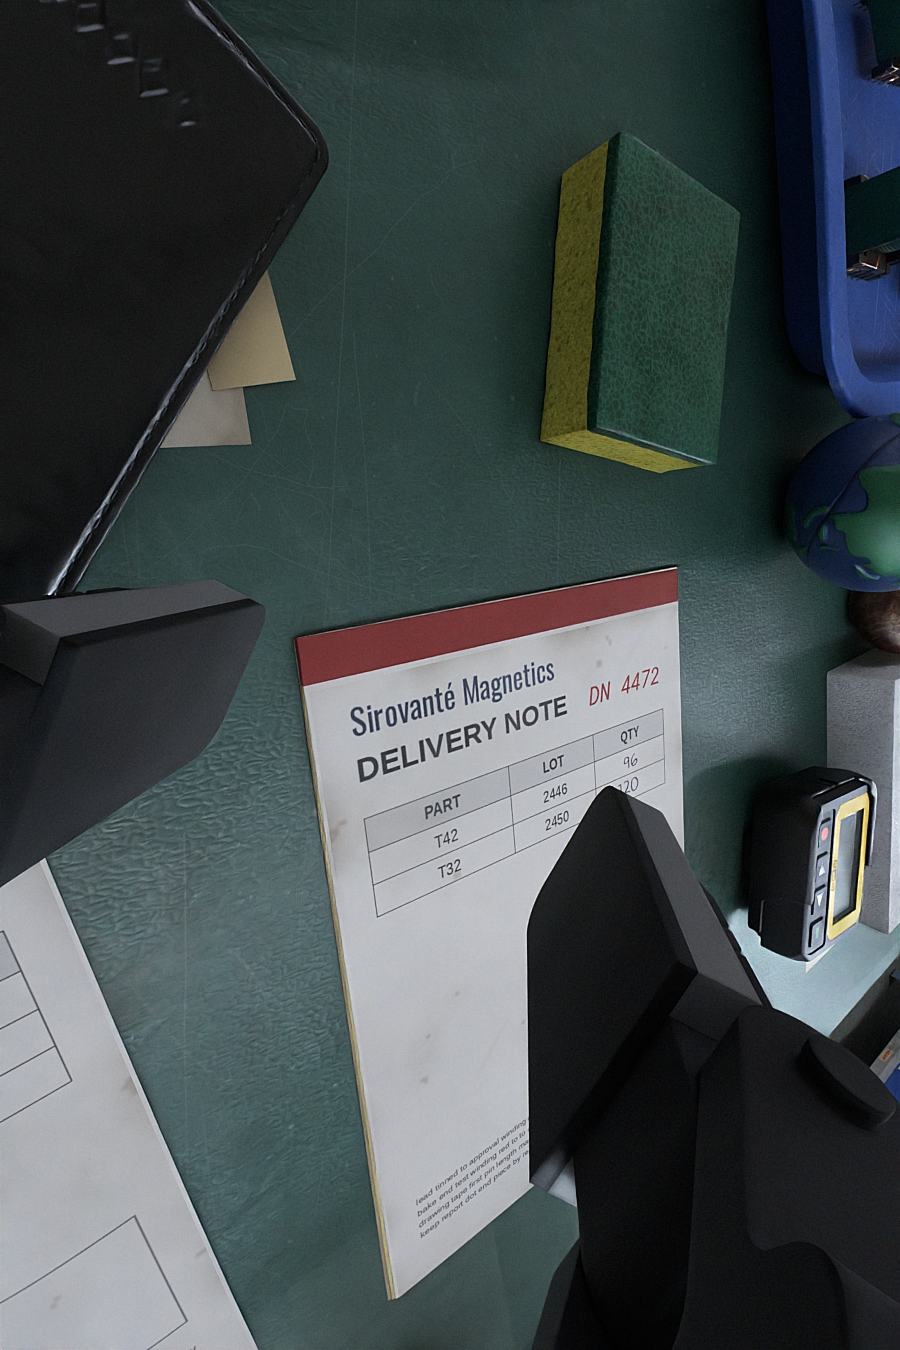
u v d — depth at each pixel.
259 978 0.163
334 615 0.164
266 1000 0.165
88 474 0.123
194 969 0.154
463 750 0.190
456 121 0.168
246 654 0.082
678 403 0.194
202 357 0.134
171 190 0.124
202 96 0.125
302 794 0.165
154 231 0.123
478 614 0.187
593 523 0.212
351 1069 0.182
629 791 0.235
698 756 0.261
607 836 0.070
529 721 0.203
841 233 0.225
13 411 0.114
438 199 0.168
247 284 0.137
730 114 0.230
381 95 0.156
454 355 0.176
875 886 0.319
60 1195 0.140
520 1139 0.223
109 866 0.140
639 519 0.225
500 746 0.198
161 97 0.121
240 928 0.159
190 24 0.122
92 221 0.117
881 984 2.413
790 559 0.284
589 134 0.194
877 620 0.305
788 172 0.242
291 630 0.158
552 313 0.191
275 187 0.137
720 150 0.229
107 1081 0.143
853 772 0.285
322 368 0.155
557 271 0.189
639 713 0.233
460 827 0.192
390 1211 0.193
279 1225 0.174
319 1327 0.186
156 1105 0.152
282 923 0.165
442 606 0.183
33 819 0.051
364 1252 0.192
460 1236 0.211
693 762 0.259
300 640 0.158
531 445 0.194
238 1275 0.169
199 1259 0.160
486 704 0.193
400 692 0.175
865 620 0.308
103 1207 0.145
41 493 0.119
